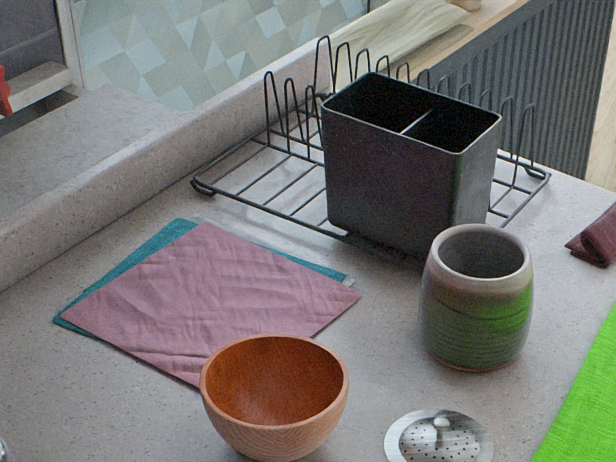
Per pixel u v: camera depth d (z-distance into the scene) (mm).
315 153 1087
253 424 728
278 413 807
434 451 797
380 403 842
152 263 930
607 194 1091
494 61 1832
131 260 931
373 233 963
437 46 1612
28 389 812
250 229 985
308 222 1002
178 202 1003
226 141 1066
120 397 817
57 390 815
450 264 874
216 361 775
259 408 804
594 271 995
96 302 886
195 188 1014
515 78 1943
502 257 887
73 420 795
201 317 887
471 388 865
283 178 1050
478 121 937
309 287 929
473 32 1688
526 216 1047
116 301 889
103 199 947
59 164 1077
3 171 1058
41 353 841
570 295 966
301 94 1145
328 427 755
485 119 933
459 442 806
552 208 1062
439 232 928
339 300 922
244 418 794
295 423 732
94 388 821
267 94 1094
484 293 823
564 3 2000
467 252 888
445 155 875
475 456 807
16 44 1172
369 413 833
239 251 955
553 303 955
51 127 1123
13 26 1159
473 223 961
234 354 788
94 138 1117
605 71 2548
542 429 841
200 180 1032
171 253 942
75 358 842
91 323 867
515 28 1853
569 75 2157
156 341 860
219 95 1048
